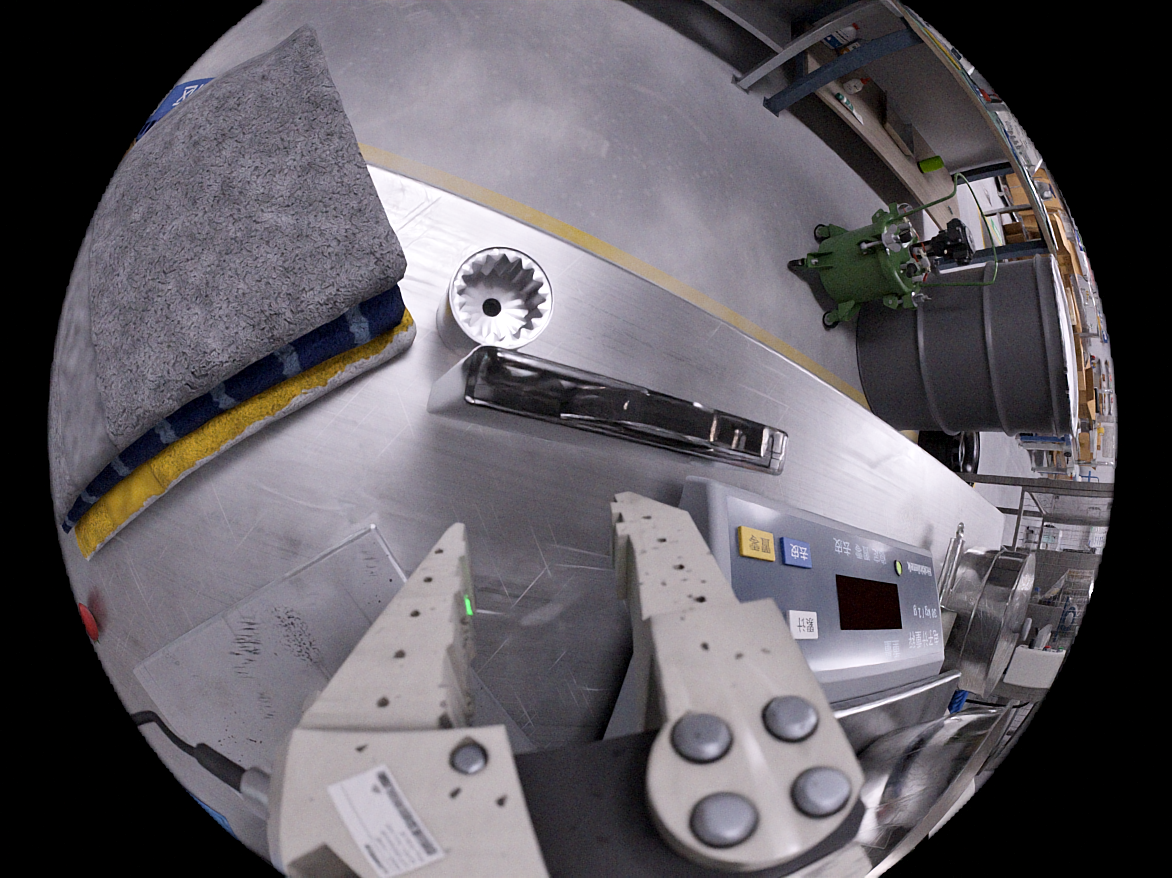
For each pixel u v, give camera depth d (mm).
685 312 272
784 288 1396
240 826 149
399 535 210
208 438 155
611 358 253
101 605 132
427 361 214
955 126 1418
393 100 901
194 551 167
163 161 113
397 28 877
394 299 171
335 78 832
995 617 361
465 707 71
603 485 252
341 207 148
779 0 1125
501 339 190
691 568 81
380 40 864
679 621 56
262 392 165
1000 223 2273
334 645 185
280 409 173
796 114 1469
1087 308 3437
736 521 233
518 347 185
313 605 182
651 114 1191
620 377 255
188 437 150
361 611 191
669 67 1221
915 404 1407
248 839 147
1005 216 2970
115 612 138
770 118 1401
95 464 108
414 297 211
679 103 1233
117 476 127
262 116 133
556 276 239
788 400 309
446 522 219
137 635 145
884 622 266
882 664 250
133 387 116
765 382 299
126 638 140
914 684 238
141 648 145
